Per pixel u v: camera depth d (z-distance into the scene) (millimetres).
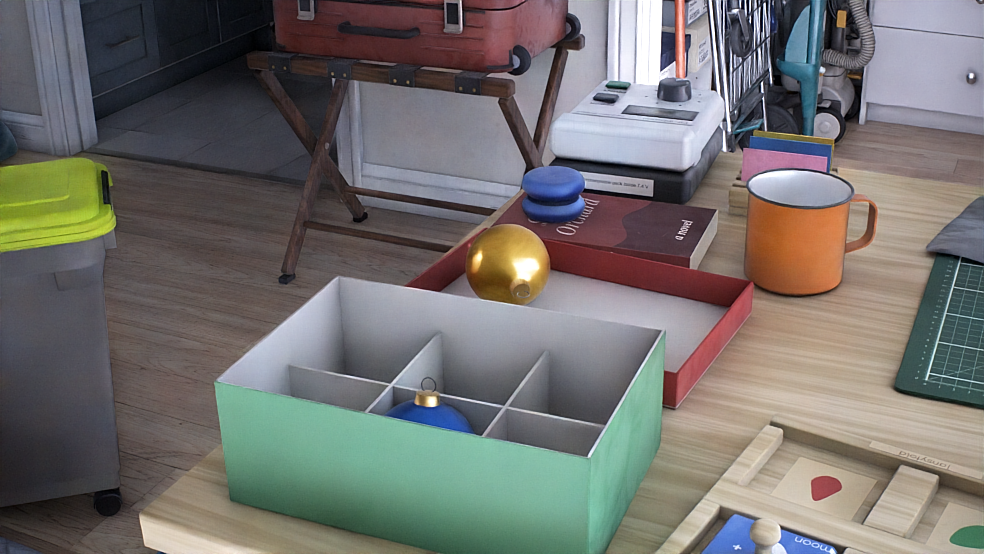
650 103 1217
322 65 2475
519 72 2365
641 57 2692
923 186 1201
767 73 3224
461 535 692
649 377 743
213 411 2260
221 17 4167
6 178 1830
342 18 2440
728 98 2883
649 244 1032
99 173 1896
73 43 3444
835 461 769
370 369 863
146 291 2716
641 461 756
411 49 2405
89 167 1879
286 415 706
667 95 1219
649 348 774
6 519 1962
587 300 983
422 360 803
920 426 814
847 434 778
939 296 978
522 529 674
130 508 1990
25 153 3559
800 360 897
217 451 801
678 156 1124
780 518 701
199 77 4220
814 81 3203
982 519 710
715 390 862
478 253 944
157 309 2636
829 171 1162
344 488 711
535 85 2826
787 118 3275
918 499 714
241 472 738
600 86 1270
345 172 3131
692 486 759
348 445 697
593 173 1161
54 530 1937
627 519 730
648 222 1074
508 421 743
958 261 1037
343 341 862
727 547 677
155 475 2076
